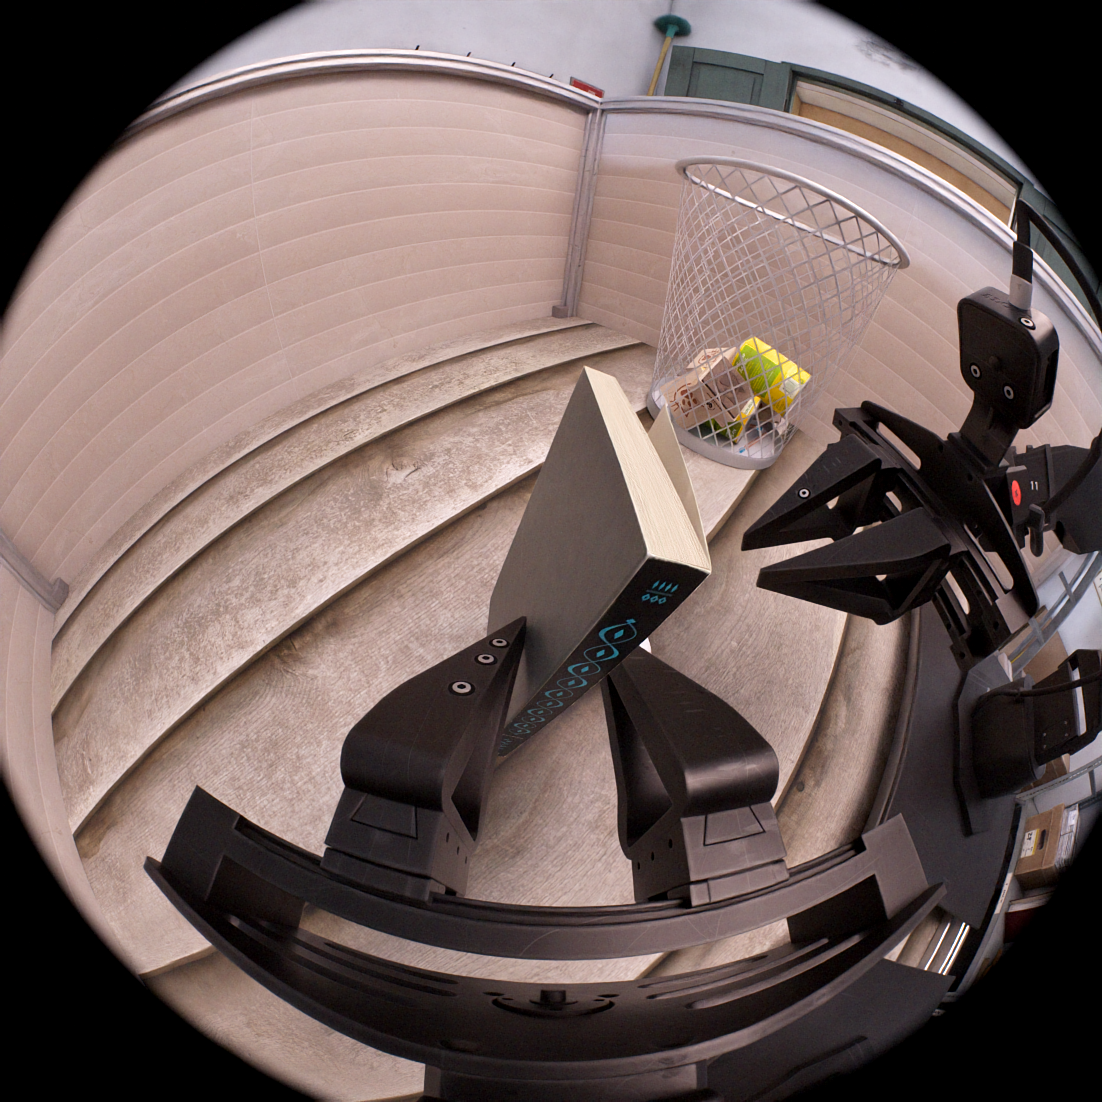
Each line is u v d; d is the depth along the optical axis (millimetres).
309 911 99
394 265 390
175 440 277
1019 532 64
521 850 160
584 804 182
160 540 241
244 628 213
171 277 140
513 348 557
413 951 101
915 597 92
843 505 139
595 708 222
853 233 243
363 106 135
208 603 217
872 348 341
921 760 147
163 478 283
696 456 411
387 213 312
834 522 131
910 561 79
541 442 389
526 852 159
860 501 125
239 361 305
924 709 176
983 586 62
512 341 579
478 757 80
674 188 381
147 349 169
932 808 117
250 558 253
